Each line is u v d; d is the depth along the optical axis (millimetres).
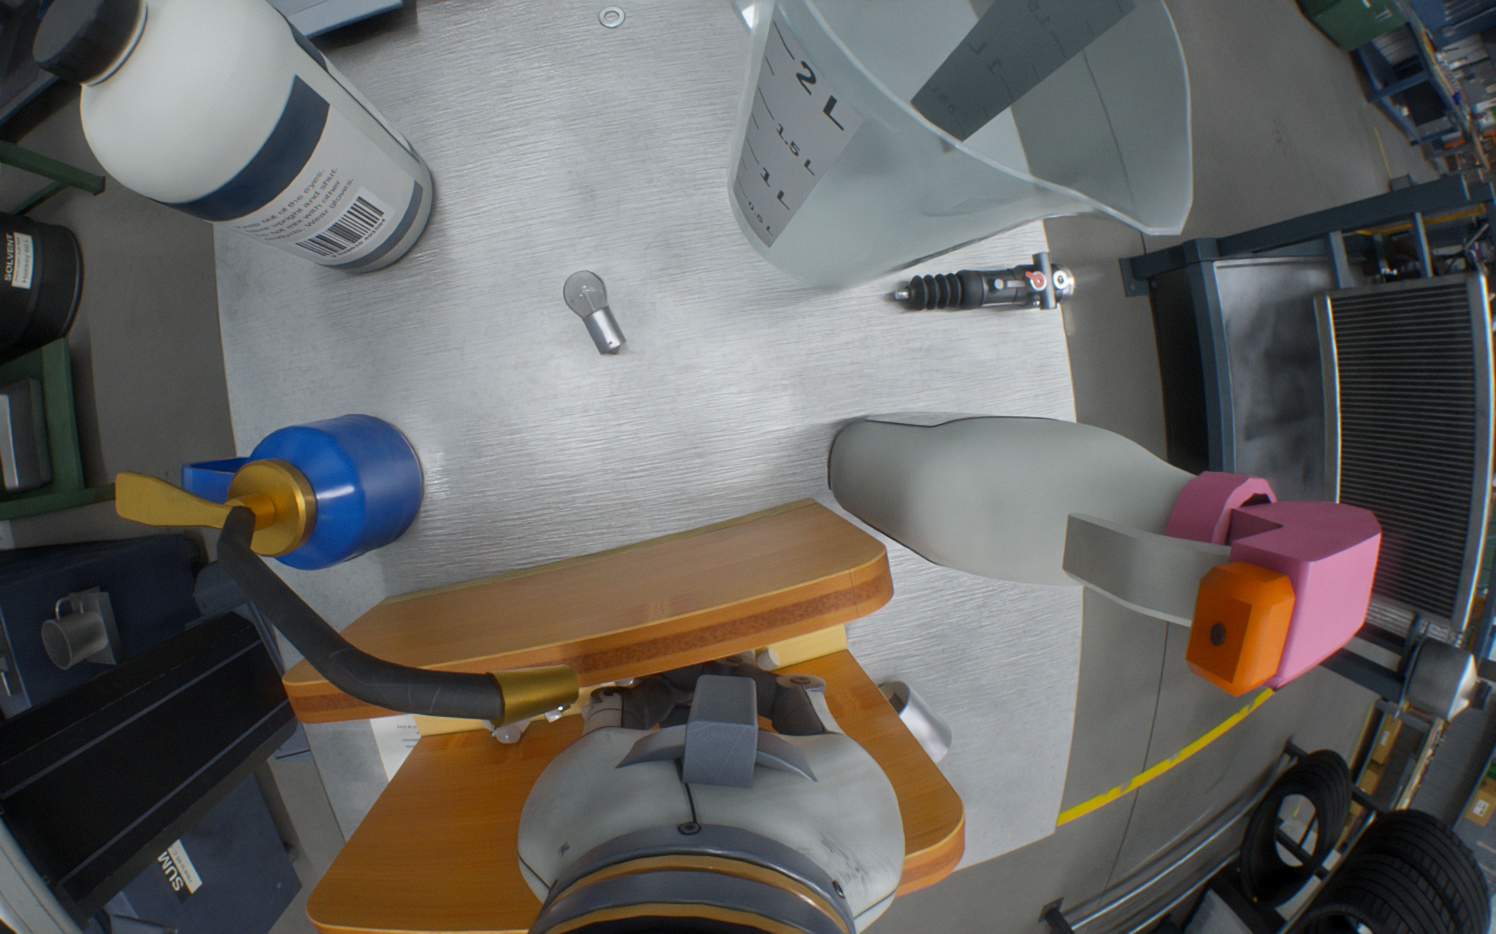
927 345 307
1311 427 824
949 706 311
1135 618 1130
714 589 214
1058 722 305
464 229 326
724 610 195
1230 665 55
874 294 309
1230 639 56
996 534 170
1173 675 1117
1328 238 486
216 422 1306
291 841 1341
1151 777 1124
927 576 311
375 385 334
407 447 326
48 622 754
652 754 121
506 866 192
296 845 1340
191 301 1303
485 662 203
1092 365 1128
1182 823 1106
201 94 146
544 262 323
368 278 332
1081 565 115
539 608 247
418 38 325
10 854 242
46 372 1217
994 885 1177
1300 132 973
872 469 243
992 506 171
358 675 111
